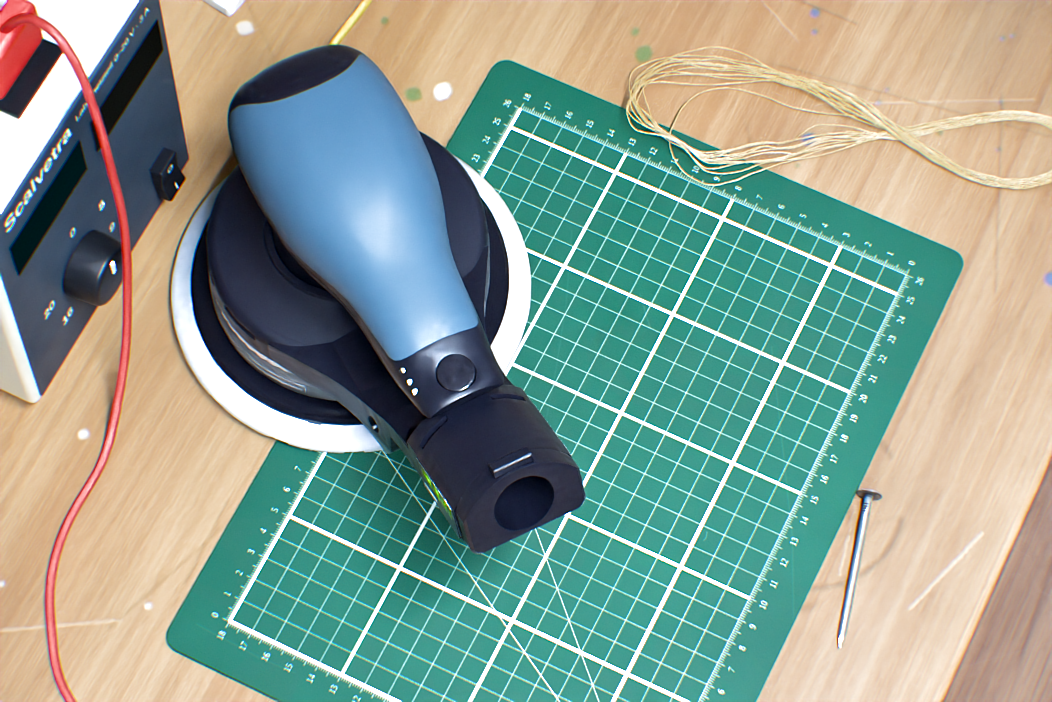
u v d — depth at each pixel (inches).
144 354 47.31
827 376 47.09
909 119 49.37
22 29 41.82
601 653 44.96
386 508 46.01
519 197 48.52
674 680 44.77
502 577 45.51
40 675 44.85
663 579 45.51
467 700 44.61
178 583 45.54
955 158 49.04
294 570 45.53
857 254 48.08
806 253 48.09
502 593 45.39
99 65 43.02
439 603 45.31
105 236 45.32
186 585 45.53
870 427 46.69
